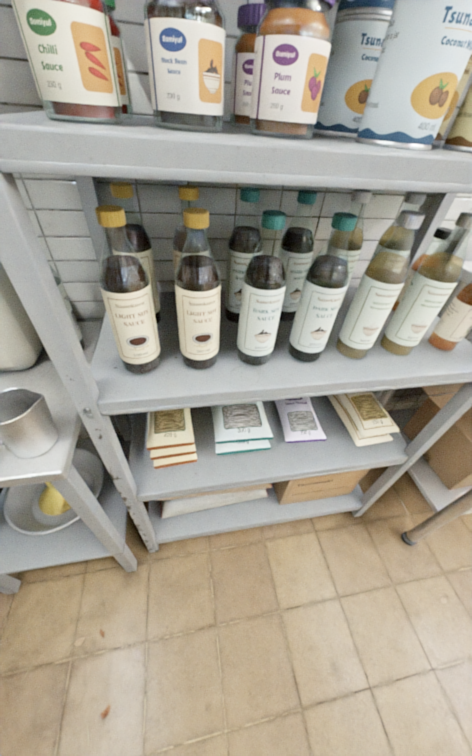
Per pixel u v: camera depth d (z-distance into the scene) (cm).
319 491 97.5
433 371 54.0
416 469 101.4
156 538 90.6
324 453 78.5
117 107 35.0
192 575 92.4
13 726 68.2
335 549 100.8
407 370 53.7
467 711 74.9
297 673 77.9
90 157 23.2
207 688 74.8
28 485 85.3
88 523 60.6
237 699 73.7
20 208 25.7
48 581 88.8
